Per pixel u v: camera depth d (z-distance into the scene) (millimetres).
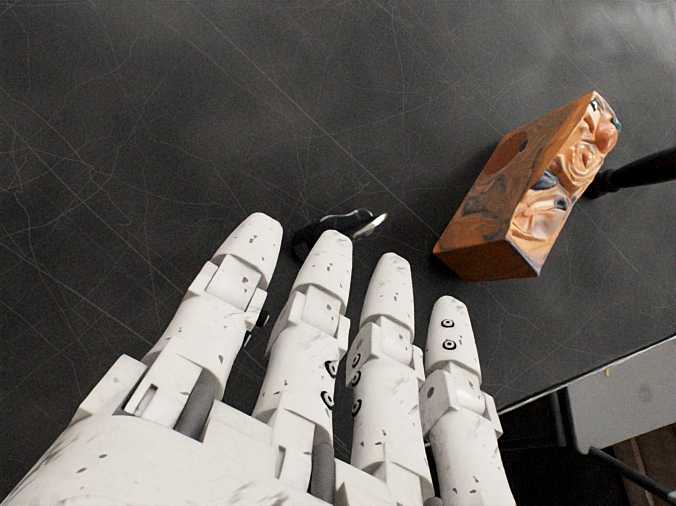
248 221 124
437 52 279
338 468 73
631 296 311
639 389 919
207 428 62
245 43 238
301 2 251
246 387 219
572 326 291
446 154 273
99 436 52
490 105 288
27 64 203
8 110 198
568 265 295
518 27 303
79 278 200
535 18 310
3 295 190
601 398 883
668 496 715
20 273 193
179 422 64
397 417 95
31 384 190
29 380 190
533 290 284
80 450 50
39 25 206
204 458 55
